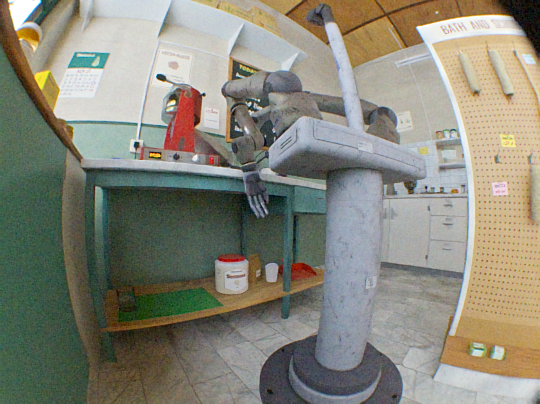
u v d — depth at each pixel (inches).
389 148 15.96
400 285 58.51
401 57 71.87
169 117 36.38
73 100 31.94
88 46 29.84
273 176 38.61
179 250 51.00
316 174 22.34
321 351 20.86
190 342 34.09
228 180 34.91
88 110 34.89
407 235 73.15
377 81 91.79
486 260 15.65
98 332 29.00
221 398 20.72
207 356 30.17
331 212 20.47
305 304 52.17
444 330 26.45
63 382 9.55
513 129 8.40
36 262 10.78
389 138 20.10
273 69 65.54
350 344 18.55
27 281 8.83
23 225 8.91
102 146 38.47
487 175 14.94
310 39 79.81
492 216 14.81
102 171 23.64
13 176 7.04
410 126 81.27
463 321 17.76
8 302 5.81
